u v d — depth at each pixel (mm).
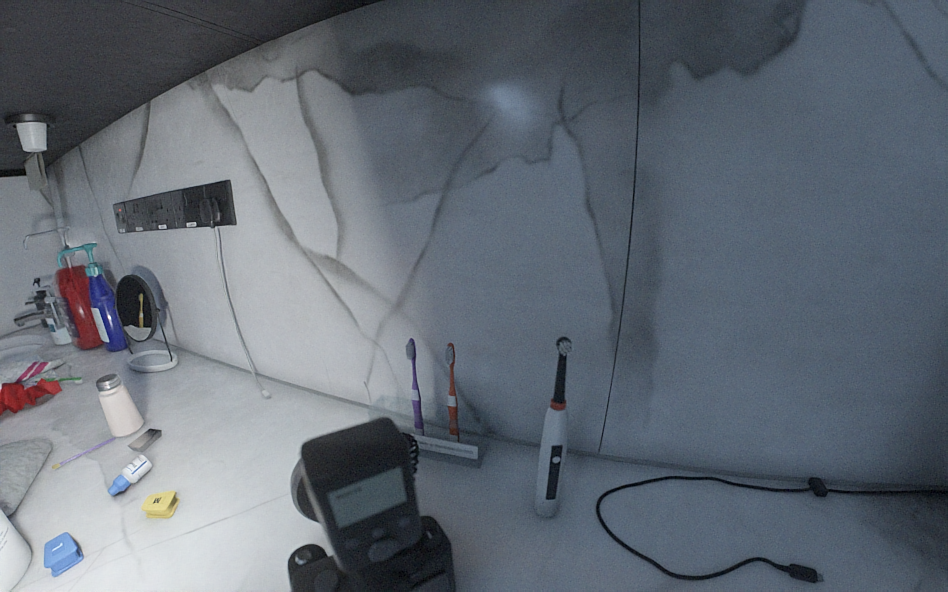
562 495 403
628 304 391
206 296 673
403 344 519
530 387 469
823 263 303
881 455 327
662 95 311
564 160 366
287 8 353
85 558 252
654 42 296
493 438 513
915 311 274
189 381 643
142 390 593
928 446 299
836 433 343
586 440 467
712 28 273
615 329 406
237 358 698
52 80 361
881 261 278
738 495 372
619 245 375
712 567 288
